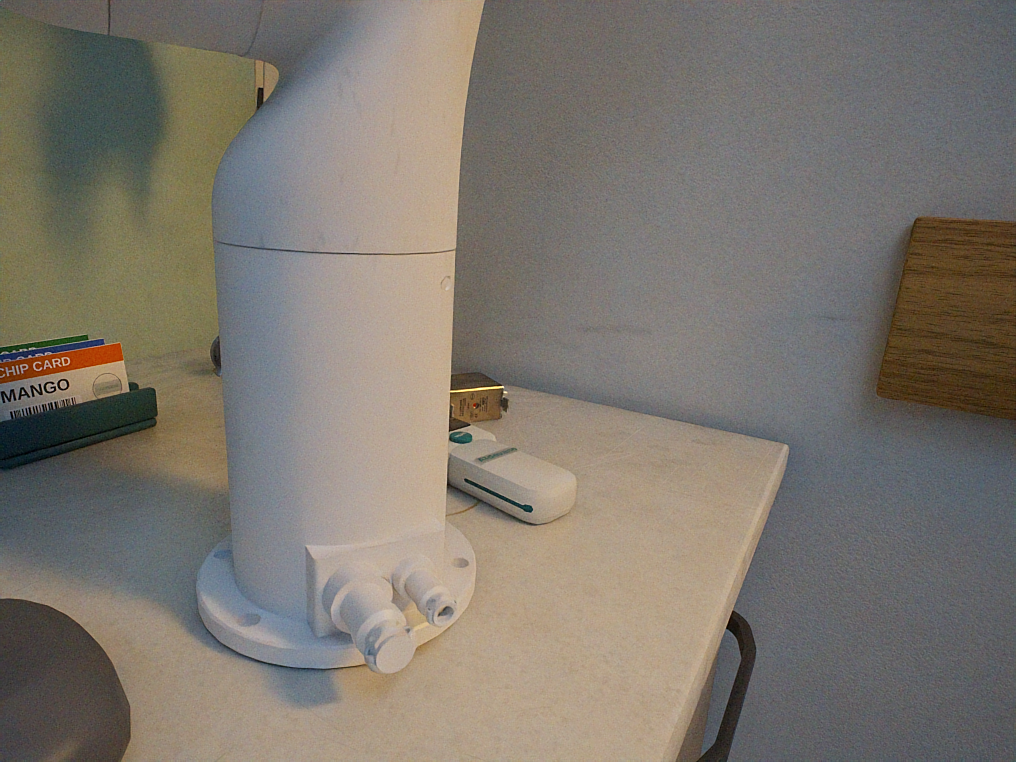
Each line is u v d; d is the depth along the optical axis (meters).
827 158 0.483
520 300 0.636
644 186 0.553
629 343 0.590
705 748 0.640
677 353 0.570
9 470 0.401
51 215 0.571
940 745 0.532
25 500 0.366
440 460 0.278
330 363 0.232
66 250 0.587
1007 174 0.434
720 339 0.549
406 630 0.227
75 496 0.374
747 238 0.522
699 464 0.472
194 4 0.198
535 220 0.610
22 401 0.417
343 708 0.233
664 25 0.518
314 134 0.212
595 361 0.610
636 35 0.530
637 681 0.255
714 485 0.438
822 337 0.510
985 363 0.445
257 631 0.254
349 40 0.214
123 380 0.473
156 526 0.347
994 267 0.432
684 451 0.495
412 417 0.254
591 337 0.607
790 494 0.548
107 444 0.448
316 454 0.241
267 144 0.217
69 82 0.564
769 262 0.517
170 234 0.671
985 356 0.445
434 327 0.253
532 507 0.365
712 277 0.542
